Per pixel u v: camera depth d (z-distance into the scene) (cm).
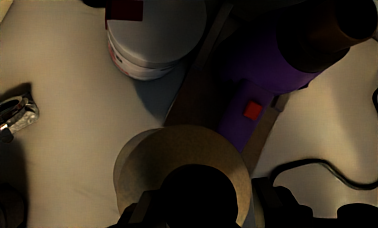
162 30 31.3
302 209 11.0
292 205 11.1
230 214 12.8
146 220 12.2
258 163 44.5
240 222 18.1
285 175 45.1
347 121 47.1
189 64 43.7
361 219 9.6
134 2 30.9
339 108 47.0
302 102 46.1
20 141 39.7
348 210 10.3
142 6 31.0
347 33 24.9
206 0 44.6
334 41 24.6
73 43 41.4
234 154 18.3
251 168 43.9
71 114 40.9
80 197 40.5
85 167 40.9
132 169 17.3
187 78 43.2
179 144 17.4
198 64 42.3
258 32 31.9
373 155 47.6
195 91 43.2
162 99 42.9
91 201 40.7
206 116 43.3
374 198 47.3
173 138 17.6
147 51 30.9
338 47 25.2
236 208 12.9
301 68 29.1
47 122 40.4
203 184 13.1
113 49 35.5
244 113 34.7
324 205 45.8
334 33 23.8
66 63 41.1
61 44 41.2
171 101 43.1
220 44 43.4
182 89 43.0
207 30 44.1
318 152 46.1
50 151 40.3
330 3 23.6
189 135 17.8
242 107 35.6
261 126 44.5
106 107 41.7
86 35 41.7
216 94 43.7
